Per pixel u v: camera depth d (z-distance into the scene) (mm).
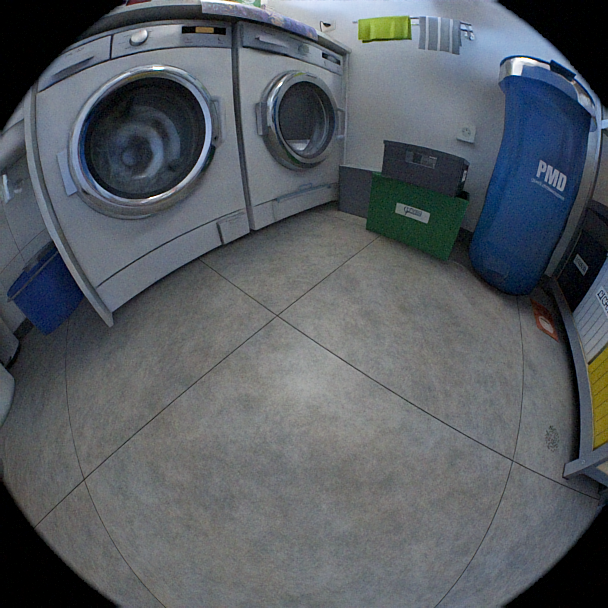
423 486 209
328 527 180
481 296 516
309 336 426
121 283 450
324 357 389
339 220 883
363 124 752
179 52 190
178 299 511
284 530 176
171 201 442
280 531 174
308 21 396
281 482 230
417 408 306
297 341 417
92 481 146
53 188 167
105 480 162
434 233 626
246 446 268
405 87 510
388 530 167
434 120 546
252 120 498
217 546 142
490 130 414
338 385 347
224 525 171
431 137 607
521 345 374
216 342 411
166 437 259
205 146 429
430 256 673
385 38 309
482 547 92
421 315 464
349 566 129
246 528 173
